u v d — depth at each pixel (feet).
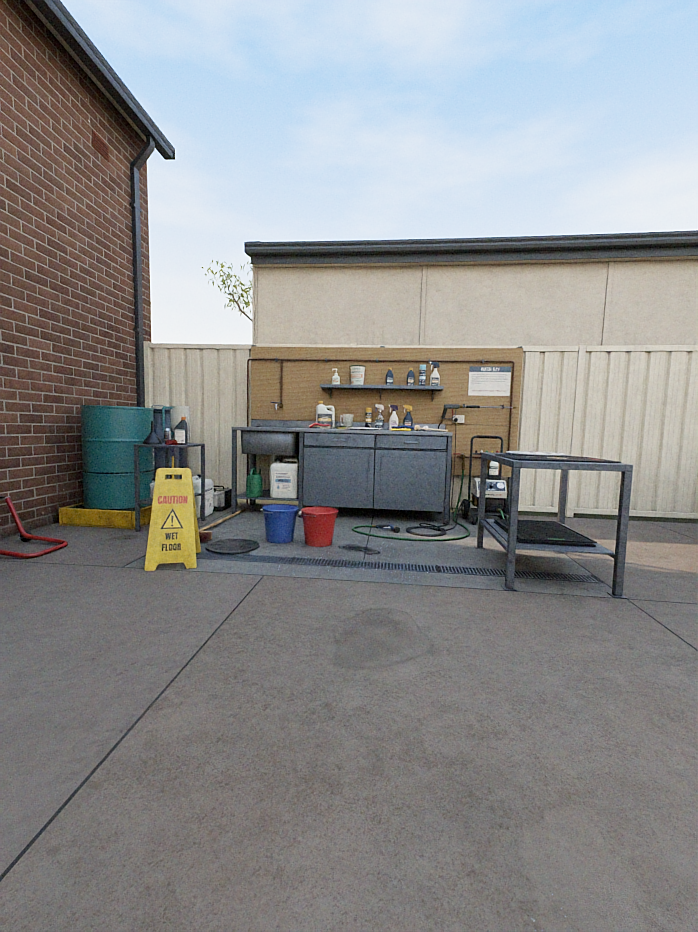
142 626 6.424
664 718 4.698
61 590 7.718
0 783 3.669
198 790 3.611
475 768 3.912
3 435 10.906
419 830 3.307
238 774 3.777
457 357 15.138
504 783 3.762
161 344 16.522
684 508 15.137
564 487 10.723
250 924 2.684
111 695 4.816
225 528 12.489
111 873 2.965
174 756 3.965
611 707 4.843
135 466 11.738
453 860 3.095
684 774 3.951
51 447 12.397
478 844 3.216
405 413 15.491
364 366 15.109
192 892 2.853
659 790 3.764
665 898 2.919
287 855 3.096
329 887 2.896
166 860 3.050
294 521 11.211
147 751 4.020
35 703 4.672
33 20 11.578
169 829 3.273
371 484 13.883
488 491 13.706
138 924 2.679
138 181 15.853
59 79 12.435
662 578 9.204
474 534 12.541
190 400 16.634
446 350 15.156
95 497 12.381
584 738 4.343
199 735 4.229
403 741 4.211
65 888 2.875
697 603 7.910
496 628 6.641
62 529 11.968
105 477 12.307
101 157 14.145
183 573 8.694
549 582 8.733
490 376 15.068
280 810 3.442
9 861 3.045
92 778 3.719
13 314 11.079
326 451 13.941
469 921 2.732
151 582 8.175
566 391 15.197
